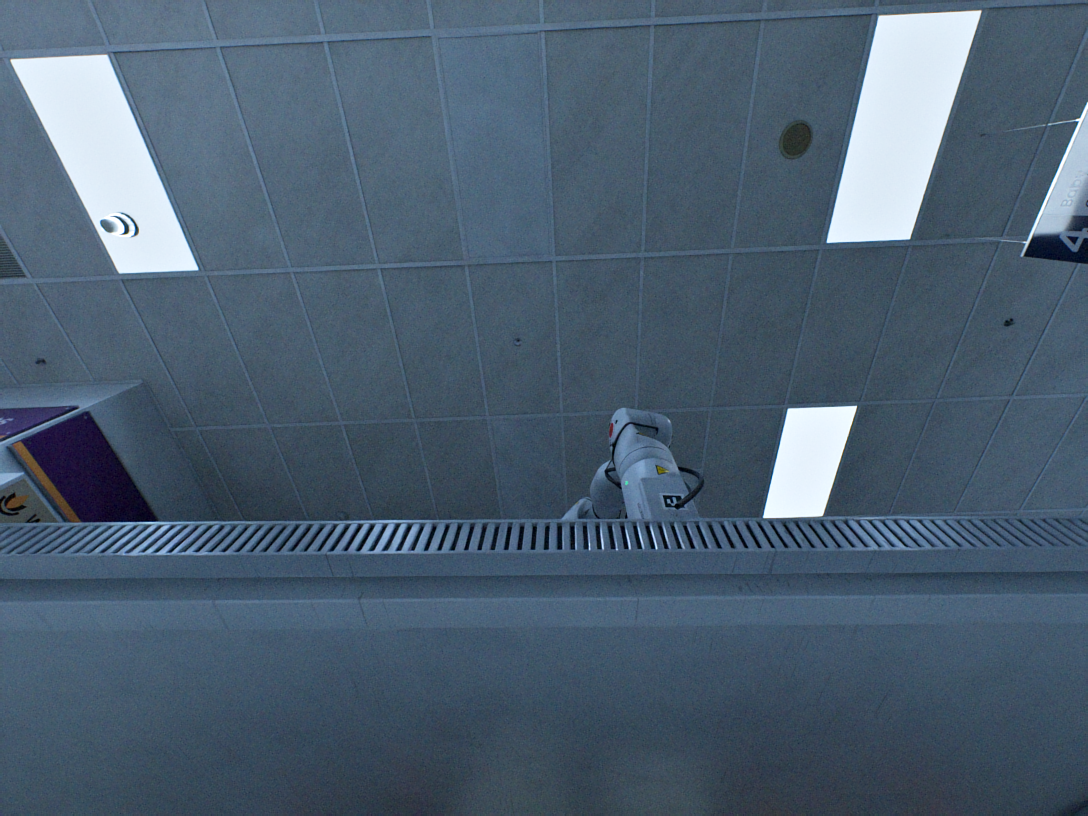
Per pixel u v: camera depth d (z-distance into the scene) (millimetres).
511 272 2784
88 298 2847
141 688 503
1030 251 2198
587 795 637
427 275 2791
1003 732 560
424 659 480
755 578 393
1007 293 2867
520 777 610
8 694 507
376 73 2296
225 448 3407
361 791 627
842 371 3124
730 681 503
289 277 2791
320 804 646
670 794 637
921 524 406
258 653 473
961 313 2927
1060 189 2055
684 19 2193
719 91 2341
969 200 2601
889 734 561
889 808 663
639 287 2829
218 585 389
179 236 2665
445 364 3082
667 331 2974
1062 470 3554
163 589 385
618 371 3114
